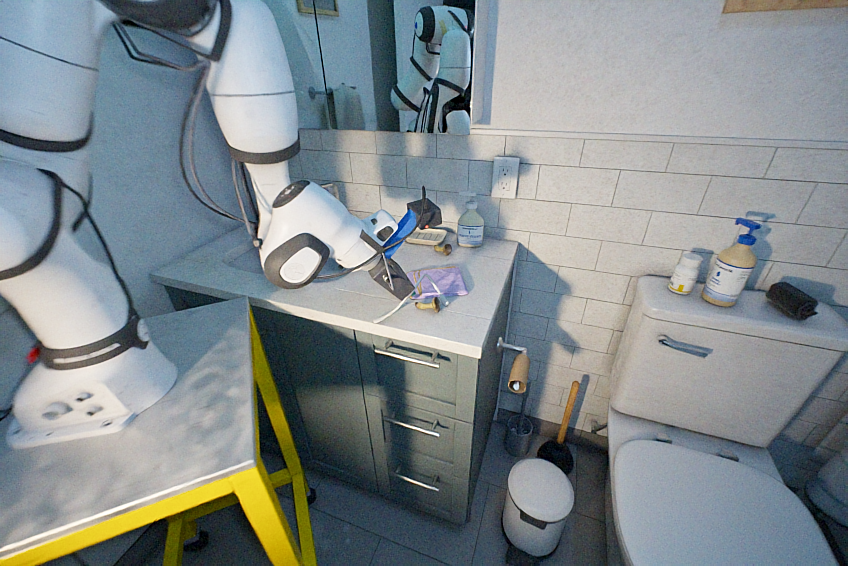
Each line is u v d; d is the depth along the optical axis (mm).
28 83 385
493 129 1010
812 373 859
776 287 885
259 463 553
